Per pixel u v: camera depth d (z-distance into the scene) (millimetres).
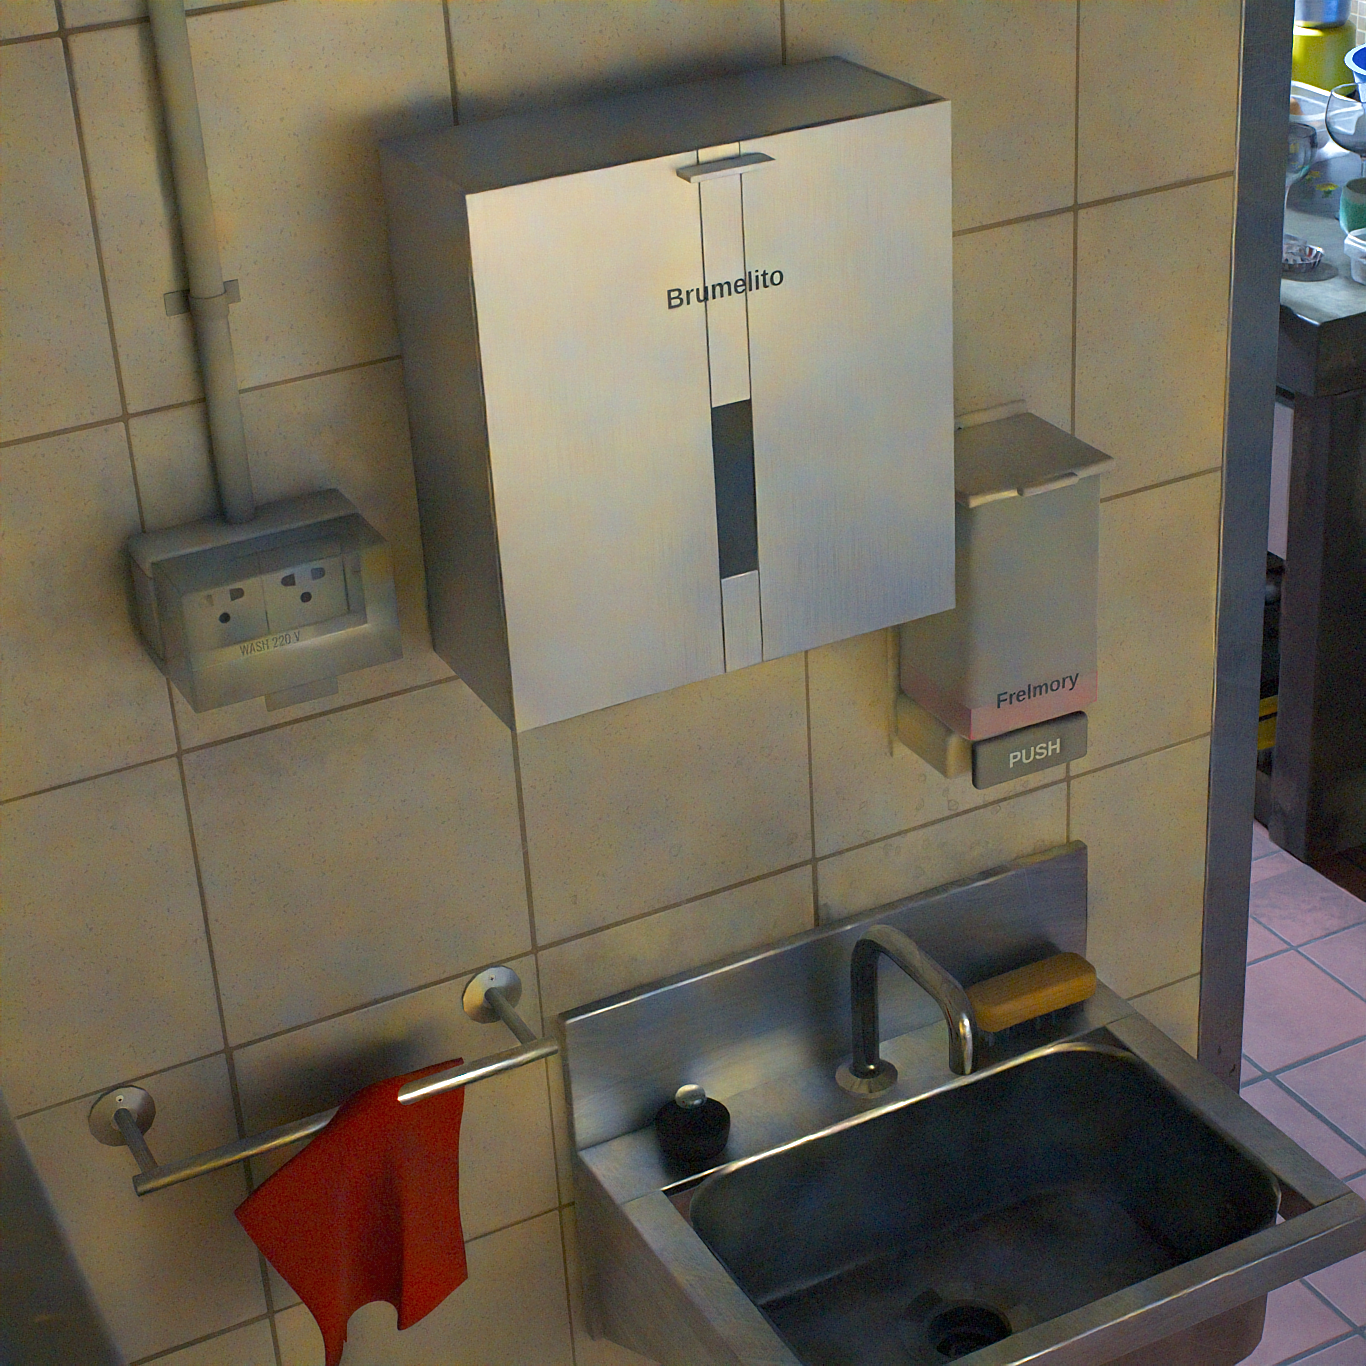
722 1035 1686
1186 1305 1523
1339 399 3213
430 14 1340
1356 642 3393
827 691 1633
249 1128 1554
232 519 1376
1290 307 3209
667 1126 1650
